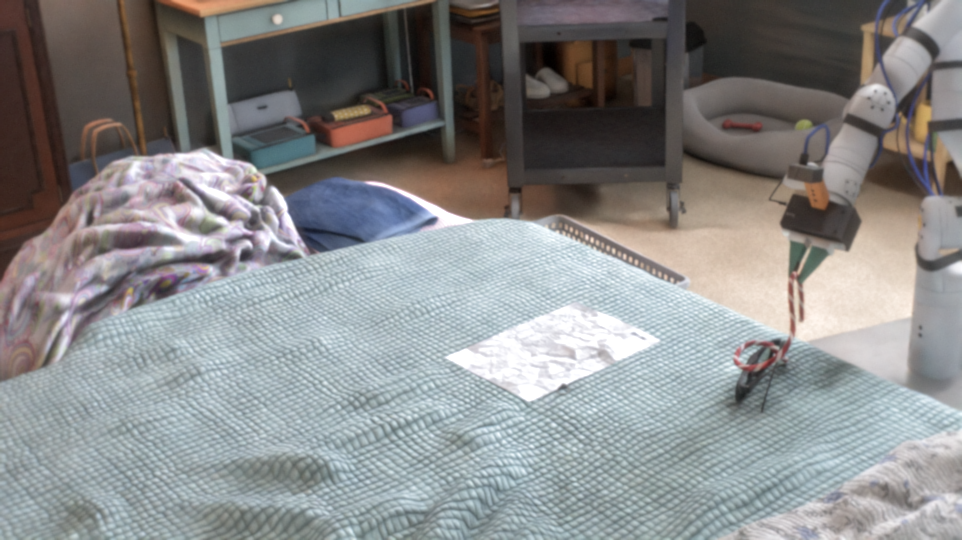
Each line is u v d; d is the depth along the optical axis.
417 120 4.891
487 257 2.562
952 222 2.250
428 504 1.812
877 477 1.746
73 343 2.294
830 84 5.114
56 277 2.468
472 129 5.039
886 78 2.143
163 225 2.562
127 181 2.601
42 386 2.165
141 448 1.973
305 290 2.449
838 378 2.077
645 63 5.256
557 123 4.756
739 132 4.994
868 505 1.697
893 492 1.725
